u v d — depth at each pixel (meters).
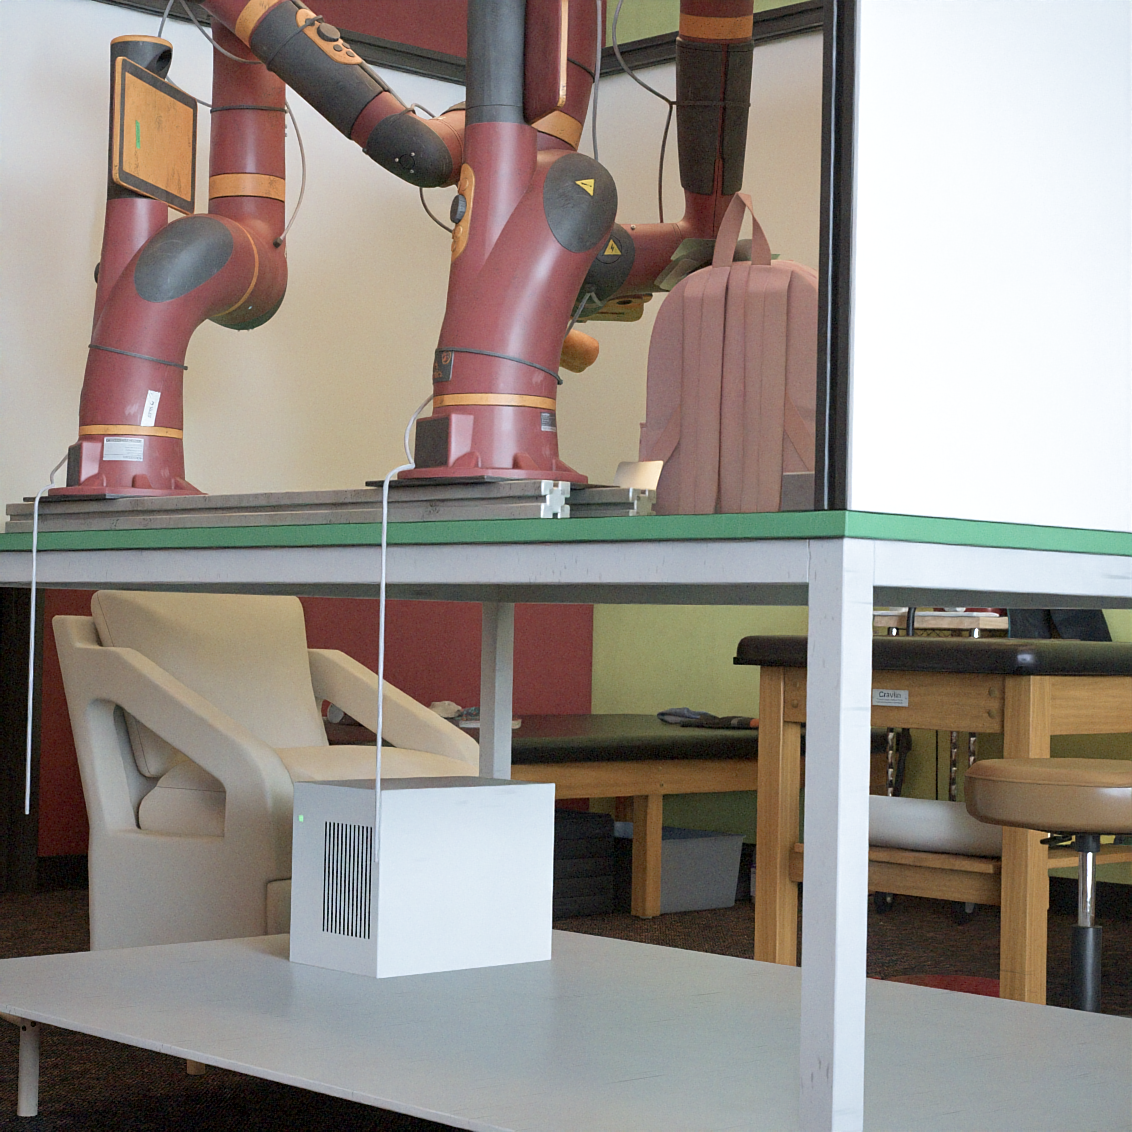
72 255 3.786
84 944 5.583
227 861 4.298
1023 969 4.493
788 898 4.969
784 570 2.206
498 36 2.606
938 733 7.017
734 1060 2.946
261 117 3.293
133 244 3.118
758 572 2.229
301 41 3.098
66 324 3.778
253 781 4.275
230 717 4.677
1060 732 4.578
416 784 3.720
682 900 6.495
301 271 4.099
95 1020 3.136
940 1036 3.158
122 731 4.629
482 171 2.601
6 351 3.703
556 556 2.428
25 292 3.727
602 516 2.568
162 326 3.080
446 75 4.277
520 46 2.611
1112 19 2.426
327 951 3.652
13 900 6.422
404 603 7.533
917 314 2.204
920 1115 2.632
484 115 2.607
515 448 2.565
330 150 4.144
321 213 4.130
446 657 7.650
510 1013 3.268
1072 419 2.374
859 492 2.144
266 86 3.302
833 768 2.155
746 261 2.791
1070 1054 3.042
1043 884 4.525
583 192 2.601
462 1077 2.795
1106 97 2.418
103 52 3.827
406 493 2.607
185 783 4.485
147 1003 3.285
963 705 4.626
